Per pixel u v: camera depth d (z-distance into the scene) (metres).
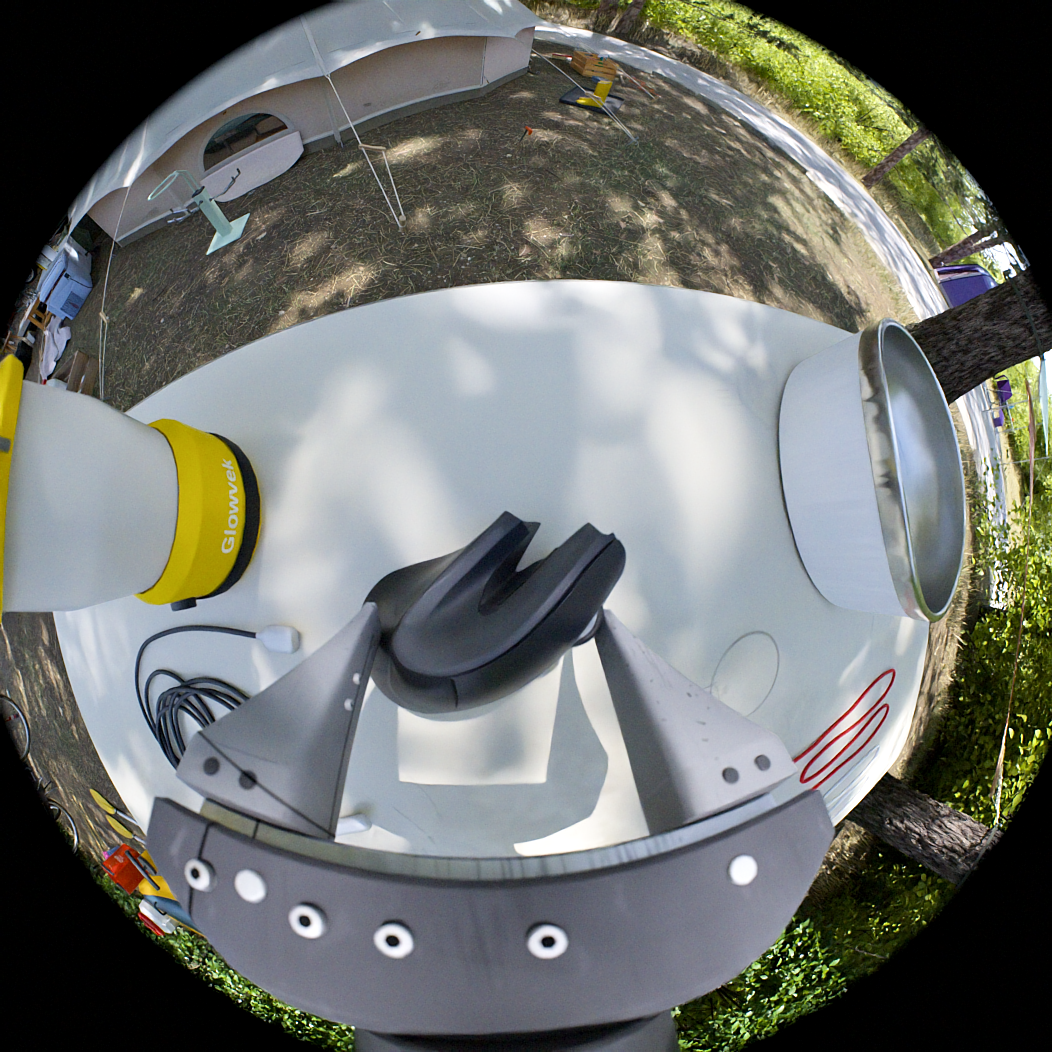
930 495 0.157
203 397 0.127
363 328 0.143
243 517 0.115
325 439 0.139
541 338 0.157
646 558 0.160
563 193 0.929
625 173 0.987
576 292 0.161
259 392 0.133
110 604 0.107
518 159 0.909
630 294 0.166
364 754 0.136
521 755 0.148
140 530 0.060
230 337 0.734
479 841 0.142
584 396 0.159
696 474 0.167
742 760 0.056
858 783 0.198
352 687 0.080
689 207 1.027
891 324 0.106
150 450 0.065
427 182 0.849
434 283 0.844
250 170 0.633
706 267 1.006
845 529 0.132
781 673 0.174
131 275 0.577
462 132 0.879
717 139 1.182
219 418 0.129
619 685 0.095
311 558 0.137
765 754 0.056
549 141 0.942
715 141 1.170
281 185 0.742
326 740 0.059
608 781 0.154
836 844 1.144
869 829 0.813
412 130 0.842
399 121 0.833
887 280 1.418
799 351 0.188
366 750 0.136
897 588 0.108
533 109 0.944
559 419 0.156
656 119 1.089
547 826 0.148
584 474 0.157
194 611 0.123
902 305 1.393
